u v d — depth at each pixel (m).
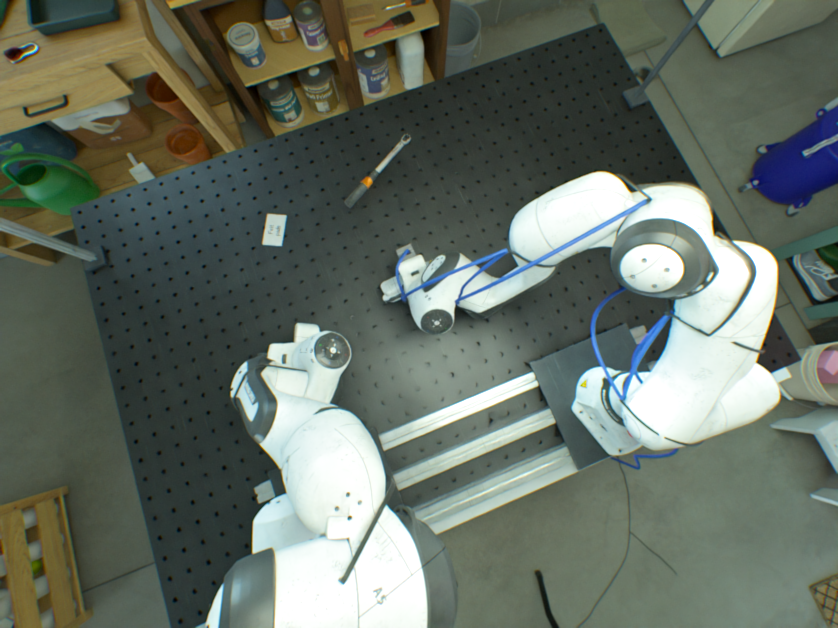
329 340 0.660
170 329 1.041
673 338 0.568
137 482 0.966
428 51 1.826
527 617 1.554
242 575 0.293
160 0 1.344
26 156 1.382
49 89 1.069
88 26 1.025
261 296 1.059
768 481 1.657
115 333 1.038
